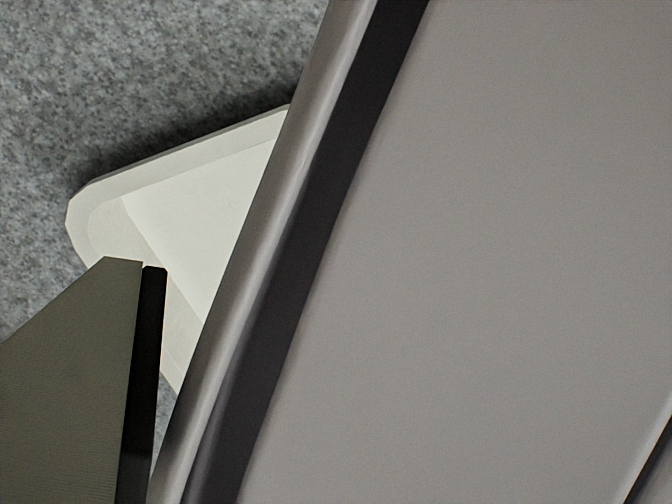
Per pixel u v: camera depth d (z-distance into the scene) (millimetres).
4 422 93
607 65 93
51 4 542
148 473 97
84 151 571
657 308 99
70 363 103
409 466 105
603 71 93
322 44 96
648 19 91
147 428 100
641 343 100
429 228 98
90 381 101
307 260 193
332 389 103
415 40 94
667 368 100
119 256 564
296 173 98
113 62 547
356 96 174
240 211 563
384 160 96
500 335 101
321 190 177
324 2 513
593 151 95
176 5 528
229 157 552
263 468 107
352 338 102
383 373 103
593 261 98
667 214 96
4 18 550
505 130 95
